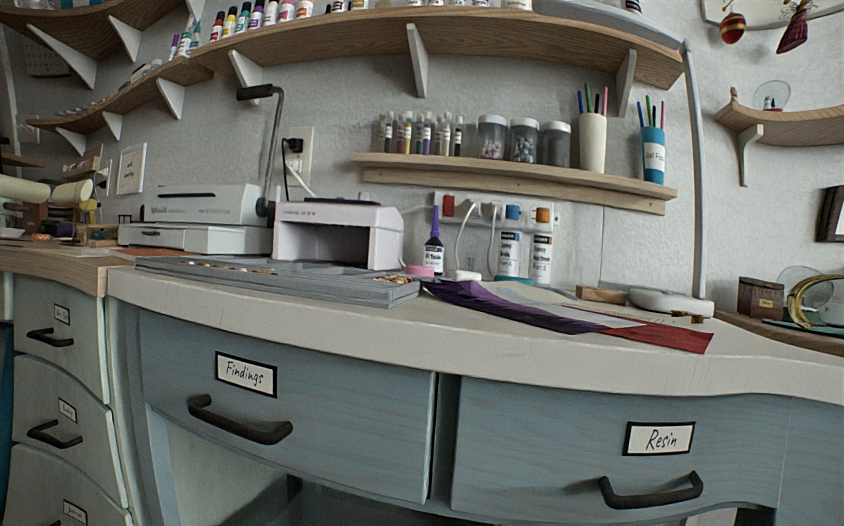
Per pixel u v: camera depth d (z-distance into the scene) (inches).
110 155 46.69
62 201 27.39
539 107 33.49
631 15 21.56
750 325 20.64
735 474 9.96
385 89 36.40
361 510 38.36
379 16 29.44
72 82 50.93
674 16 29.42
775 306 22.77
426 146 33.56
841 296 26.34
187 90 41.86
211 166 41.00
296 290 14.18
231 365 14.00
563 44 29.27
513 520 12.69
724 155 29.05
